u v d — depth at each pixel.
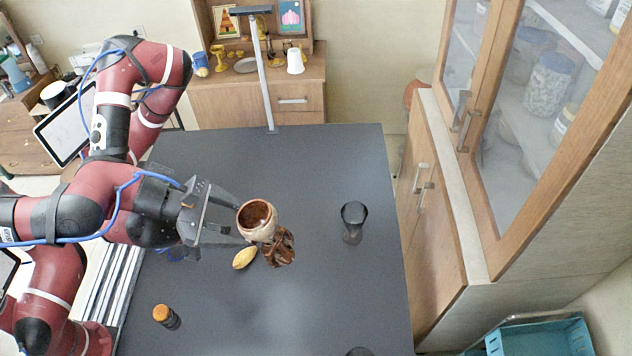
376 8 1.840
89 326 0.931
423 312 1.201
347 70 2.181
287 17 1.868
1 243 0.387
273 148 1.517
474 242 0.893
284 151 1.499
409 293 1.478
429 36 1.944
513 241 0.693
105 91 0.665
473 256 0.864
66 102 0.840
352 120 2.500
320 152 1.480
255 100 1.842
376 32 1.959
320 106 1.854
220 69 1.835
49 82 2.098
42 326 0.610
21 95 1.885
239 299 1.052
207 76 1.817
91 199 0.457
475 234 0.910
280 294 1.058
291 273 1.107
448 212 0.972
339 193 1.322
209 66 1.895
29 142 2.162
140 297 1.061
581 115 0.454
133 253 1.140
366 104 2.381
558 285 0.826
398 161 2.377
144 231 0.617
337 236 1.193
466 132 1.005
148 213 0.581
